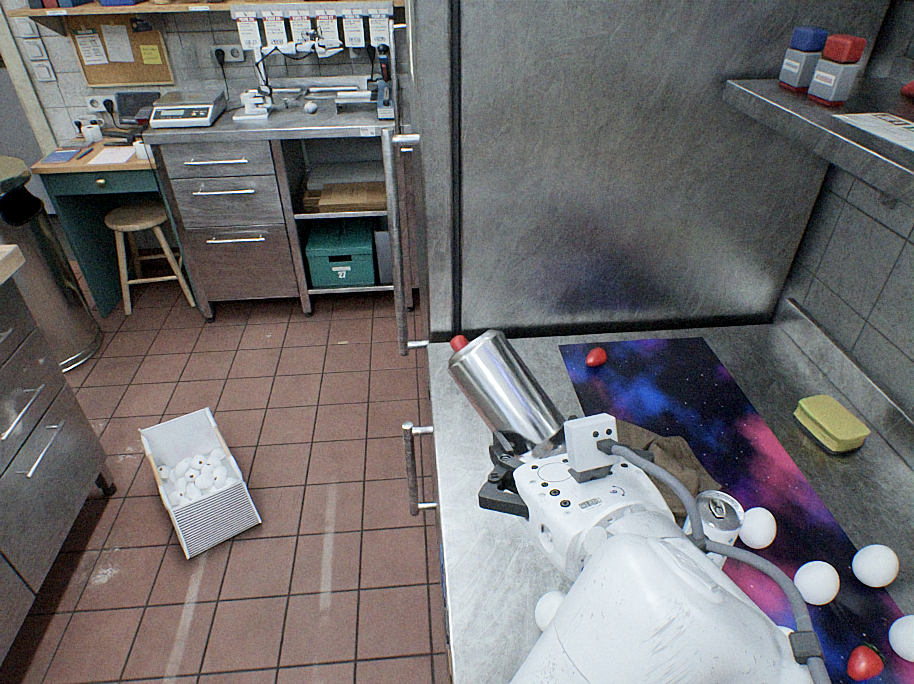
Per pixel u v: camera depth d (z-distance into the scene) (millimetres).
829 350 998
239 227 2459
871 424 912
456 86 858
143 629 1558
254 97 2331
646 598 245
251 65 2638
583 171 943
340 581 1672
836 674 610
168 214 2499
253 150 2273
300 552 1749
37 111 2655
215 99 2300
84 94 2644
